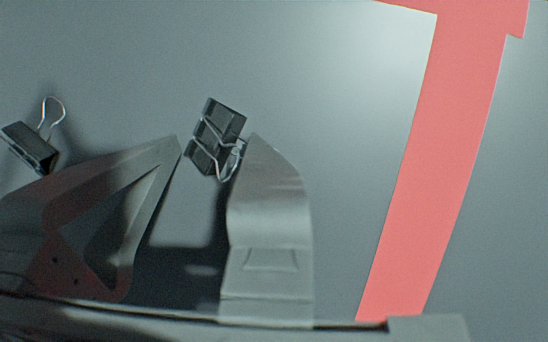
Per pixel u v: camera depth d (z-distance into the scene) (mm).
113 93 154
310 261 65
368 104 139
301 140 147
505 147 135
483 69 129
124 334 57
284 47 139
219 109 139
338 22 133
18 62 158
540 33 122
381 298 159
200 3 139
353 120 142
